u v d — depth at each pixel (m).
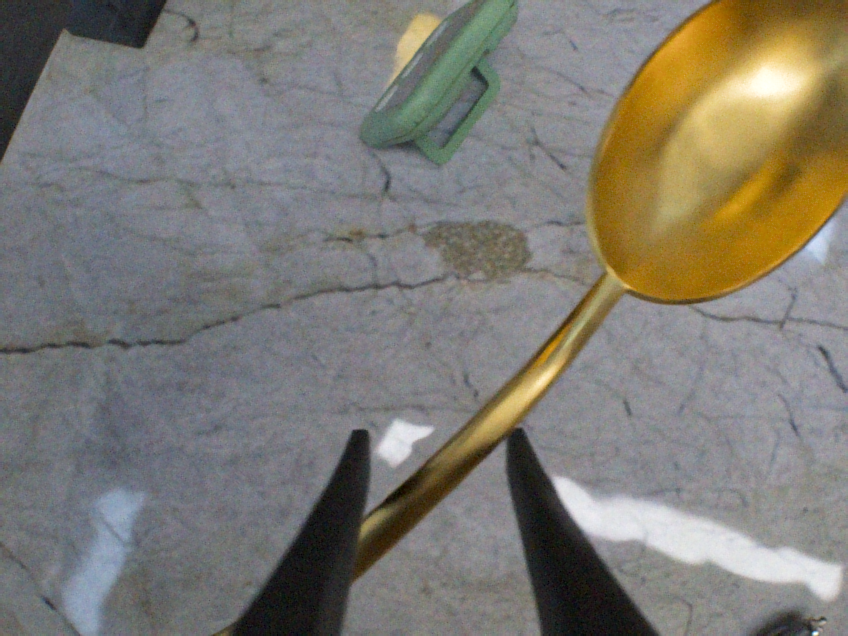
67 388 0.310
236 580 0.289
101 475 0.302
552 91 0.308
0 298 0.320
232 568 0.290
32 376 0.312
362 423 0.294
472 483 0.286
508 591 0.278
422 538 0.284
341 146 0.314
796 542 0.268
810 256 0.286
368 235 0.306
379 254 0.304
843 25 0.110
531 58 0.311
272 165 0.315
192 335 0.307
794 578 0.266
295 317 0.304
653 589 0.272
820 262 0.285
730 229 0.123
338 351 0.300
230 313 0.307
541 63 0.311
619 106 0.113
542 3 0.315
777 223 0.118
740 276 0.115
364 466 0.112
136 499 0.298
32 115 0.335
